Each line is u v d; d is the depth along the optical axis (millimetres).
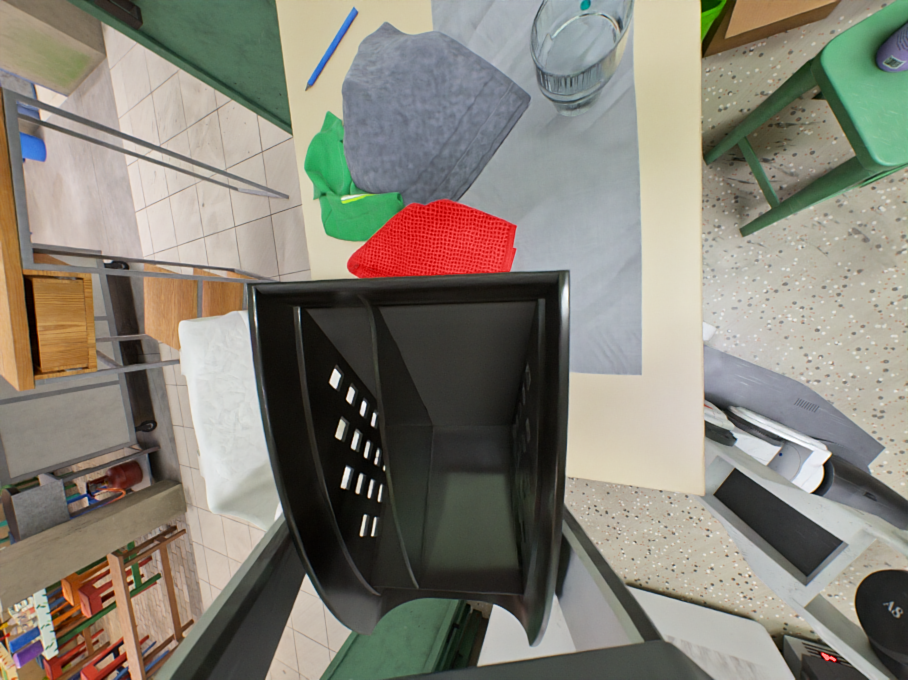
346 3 428
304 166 454
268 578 75
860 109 531
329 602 101
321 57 457
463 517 143
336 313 89
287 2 472
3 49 2285
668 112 293
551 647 985
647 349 323
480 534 138
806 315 908
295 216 1747
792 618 1006
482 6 352
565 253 345
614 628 64
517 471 140
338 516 105
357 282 69
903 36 474
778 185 901
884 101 519
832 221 864
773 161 899
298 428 86
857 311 864
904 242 814
